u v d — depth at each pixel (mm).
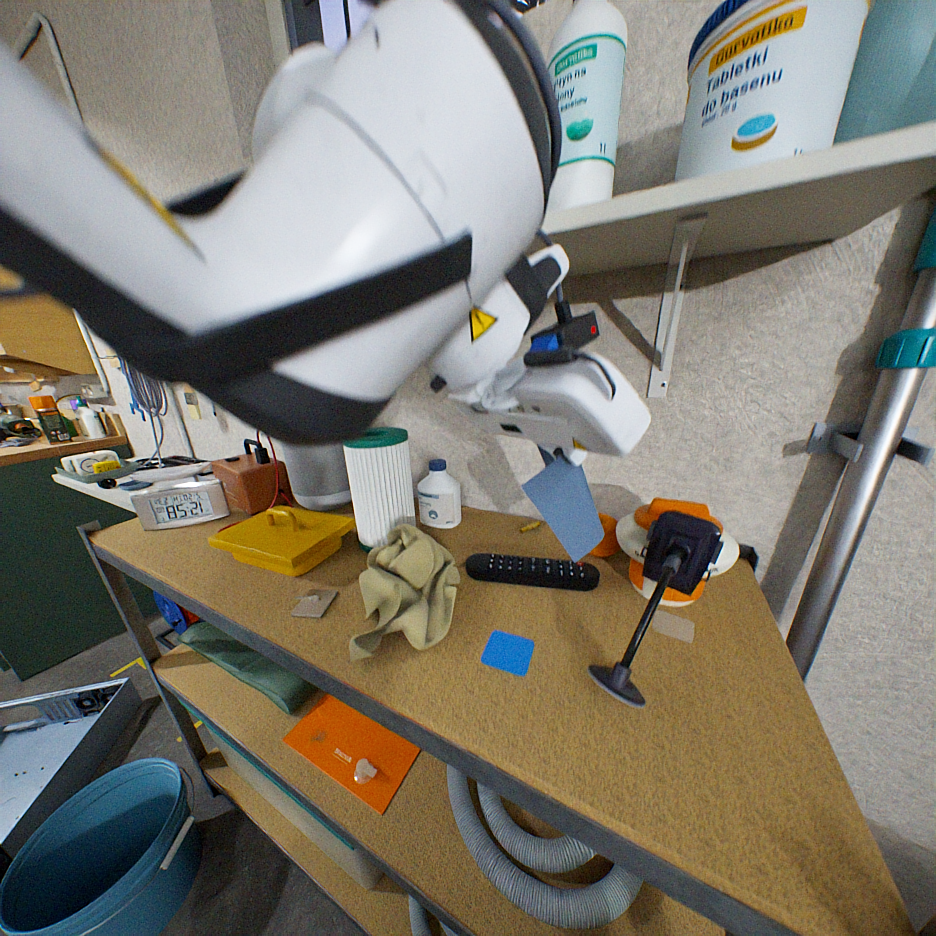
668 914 419
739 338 450
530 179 124
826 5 247
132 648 1496
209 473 1173
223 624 468
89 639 1514
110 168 78
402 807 530
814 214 307
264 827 805
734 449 492
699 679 331
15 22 942
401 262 114
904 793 534
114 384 1415
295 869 820
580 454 331
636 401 225
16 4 915
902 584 454
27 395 2049
